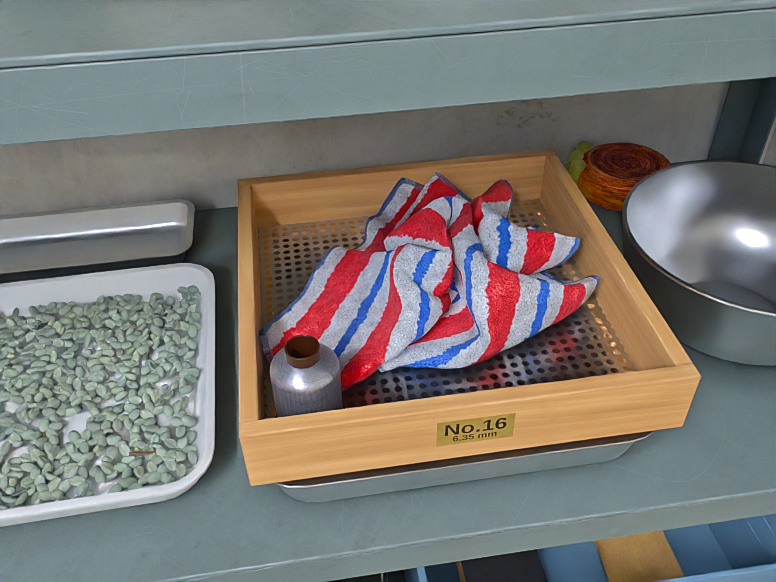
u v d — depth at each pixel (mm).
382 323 576
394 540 519
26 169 782
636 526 549
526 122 838
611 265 583
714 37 306
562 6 298
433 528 525
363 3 305
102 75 277
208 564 508
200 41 277
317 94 295
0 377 638
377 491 537
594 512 533
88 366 638
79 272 730
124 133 293
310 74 289
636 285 560
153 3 308
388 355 546
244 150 807
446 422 479
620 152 836
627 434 529
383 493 548
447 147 843
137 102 286
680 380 489
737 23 303
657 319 531
